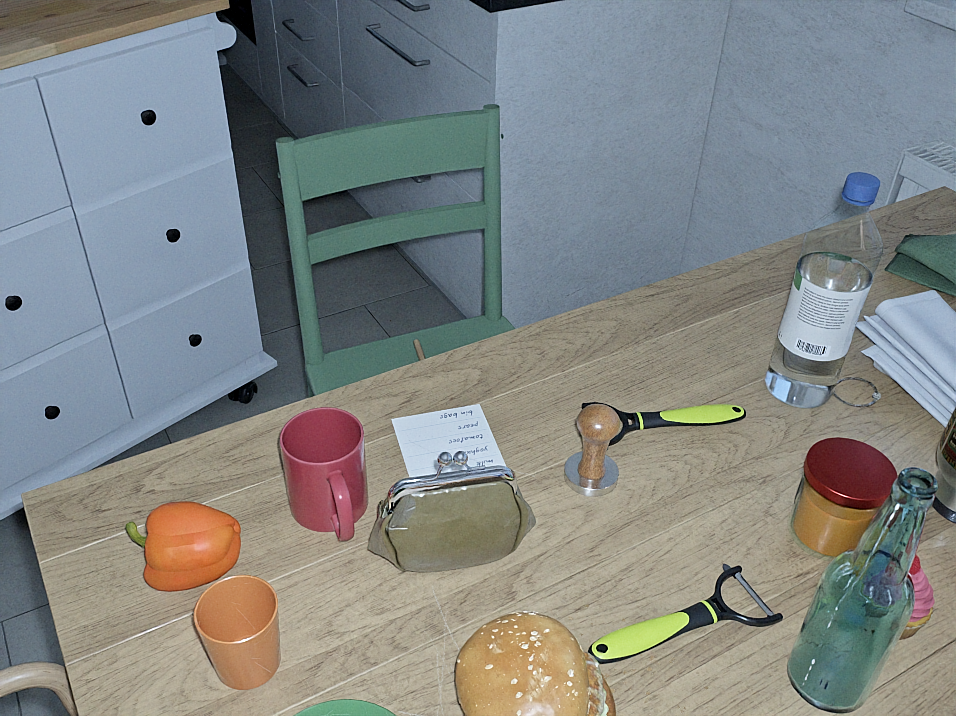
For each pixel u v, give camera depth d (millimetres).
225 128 1788
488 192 1569
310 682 801
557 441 1041
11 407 1715
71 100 1539
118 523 934
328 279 2596
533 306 2280
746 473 1008
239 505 956
